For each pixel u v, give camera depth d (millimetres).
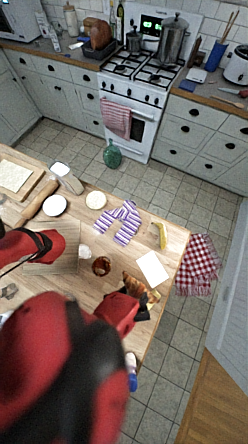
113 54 1031
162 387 1057
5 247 291
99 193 605
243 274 1151
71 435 55
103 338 99
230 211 1582
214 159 1301
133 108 1126
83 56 1063
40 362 83
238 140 1040
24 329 113
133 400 1028
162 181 1713
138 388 1055
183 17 847
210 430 959
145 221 592
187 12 829
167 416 992
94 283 510
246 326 924
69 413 60
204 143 1204
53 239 482
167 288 505
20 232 346
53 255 490
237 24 803
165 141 1389
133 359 406
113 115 1217
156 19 907
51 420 55
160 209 1584
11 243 310
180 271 1355
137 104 1078
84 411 63
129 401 1025
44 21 1075
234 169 1290
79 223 577
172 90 941
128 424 976
